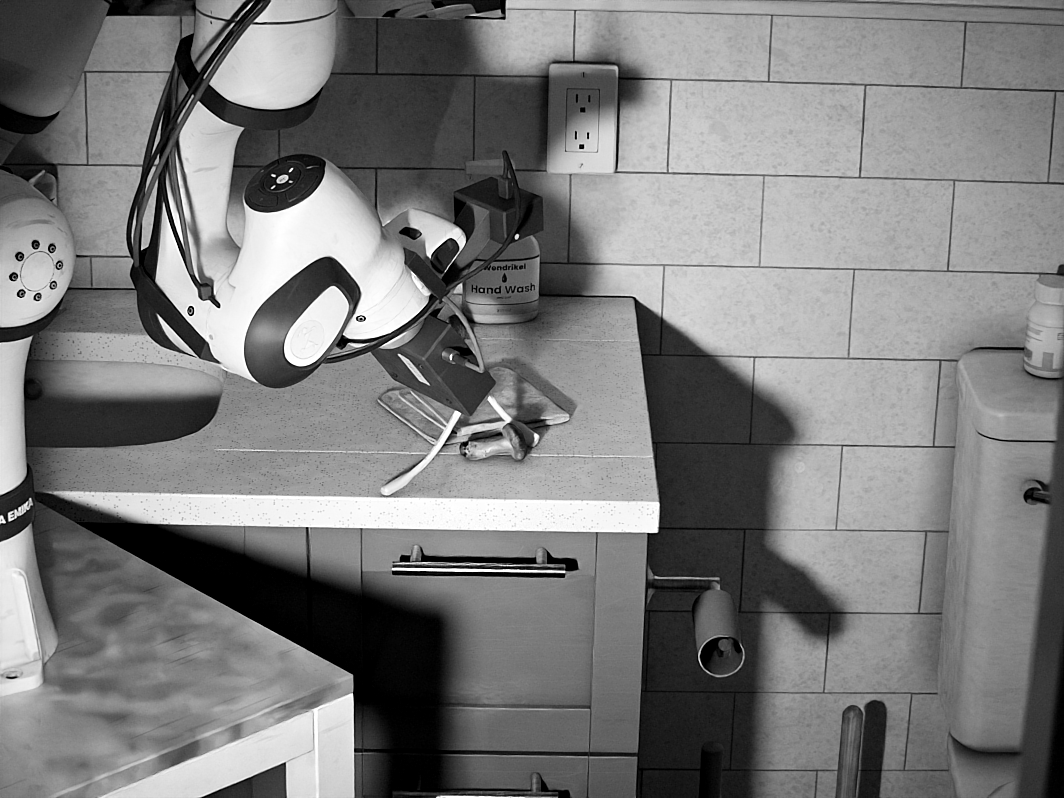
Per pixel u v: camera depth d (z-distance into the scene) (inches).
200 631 80.77
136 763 73.33
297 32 79.53
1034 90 107.77
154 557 93.35
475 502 91.79
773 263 110.47
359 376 102.02
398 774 96.65
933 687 117.91
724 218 109.73
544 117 108.07
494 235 90.15
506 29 106.69
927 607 116.42
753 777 119.50
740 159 108.79
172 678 77.93
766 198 109.42
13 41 72.53
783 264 110.49
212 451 95.06
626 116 108.08
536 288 107.48
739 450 113.56
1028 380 107.83
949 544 112.73
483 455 94.62
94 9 73.81
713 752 114.57
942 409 112.95
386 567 93.55
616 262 110.40
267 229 83.11
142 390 106.59
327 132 108.21
